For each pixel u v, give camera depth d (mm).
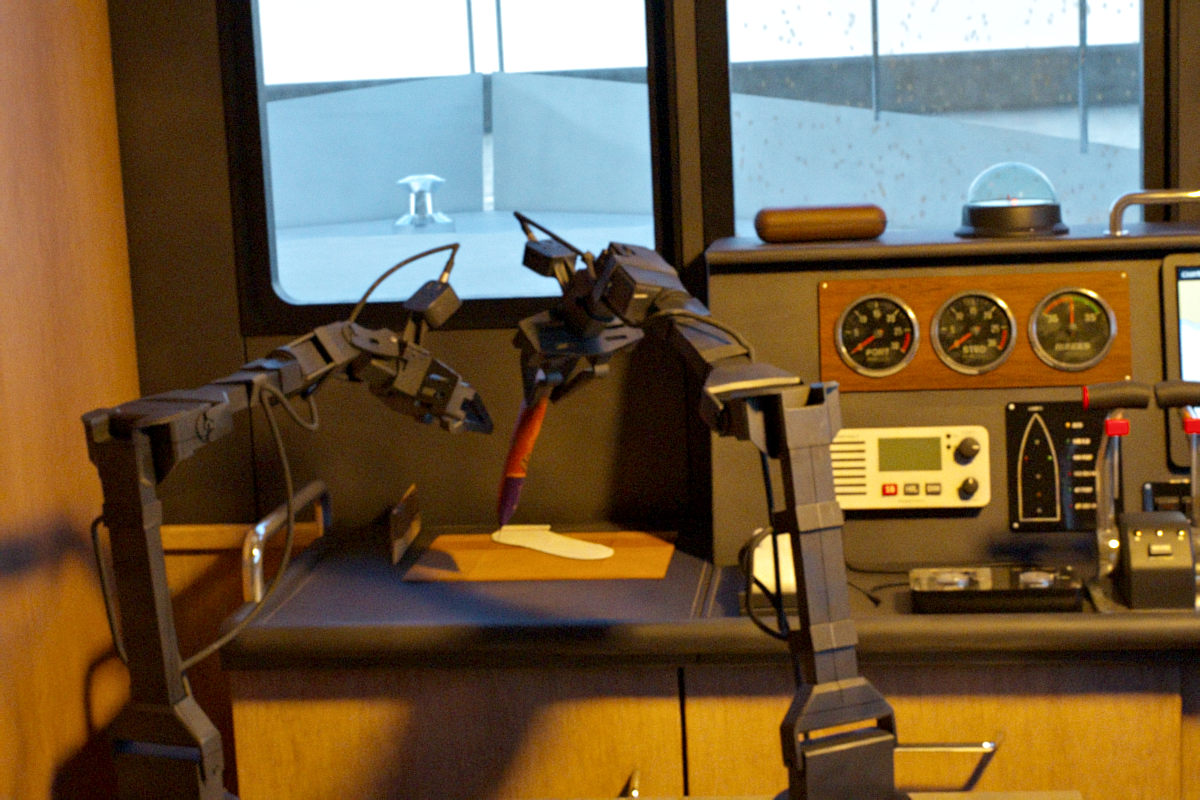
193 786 1720
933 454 2184
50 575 2235
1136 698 1951
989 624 1920
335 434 2506
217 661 2567
